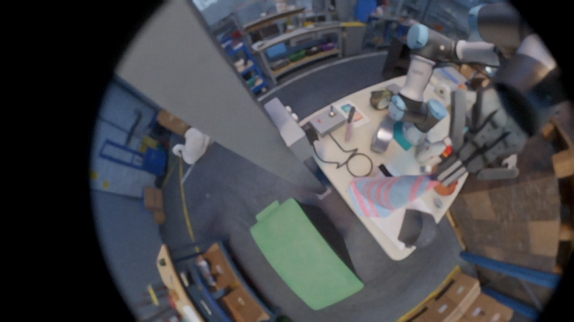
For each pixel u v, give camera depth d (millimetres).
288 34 931
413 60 195
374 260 1016
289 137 197
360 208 423
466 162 87
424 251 1004
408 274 950
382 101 513
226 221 1106
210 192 1190
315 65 1696
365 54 1820
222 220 1107
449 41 101
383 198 259
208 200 1164
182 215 1091
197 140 1086
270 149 213
